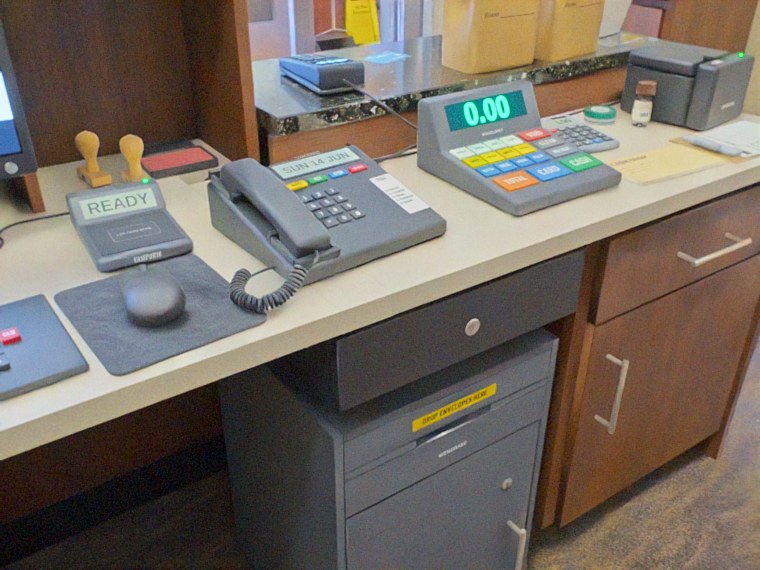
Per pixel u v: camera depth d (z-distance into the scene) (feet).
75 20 3.630
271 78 4.129
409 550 3.699
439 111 3.635
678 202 3.614
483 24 4.107
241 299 2.588
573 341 3.861
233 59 3.530
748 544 4.888
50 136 3.784
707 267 4.219
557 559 4.760
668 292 4.086
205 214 3.342
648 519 5.055
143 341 2.442
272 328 2.536
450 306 2.988
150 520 5.021
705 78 4.211
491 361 3.491
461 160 3.566
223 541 4.868
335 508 3.224
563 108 4.668
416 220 3.084
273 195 2.842
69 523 4.851
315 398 3.245
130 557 4.761
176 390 2.369
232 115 3.732
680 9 7.051
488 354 3.541
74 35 3.655
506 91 3.857
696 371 4.714
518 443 3.871
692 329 4.438
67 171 3.779
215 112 3.908
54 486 4.668
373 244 2.915
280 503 3.857
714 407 5.116
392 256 3.000
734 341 4.848
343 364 2.774
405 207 3.143
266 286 2.784
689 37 7.308
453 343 3.098
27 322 2.460
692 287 4.218
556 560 4.754
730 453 5.622
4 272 2.866
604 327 3.858
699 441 5.217
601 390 4.120
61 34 3.621
